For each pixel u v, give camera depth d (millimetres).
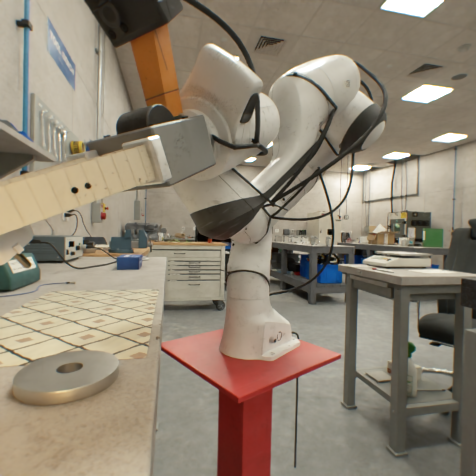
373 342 2971
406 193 9875
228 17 3532
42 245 1219
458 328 1532
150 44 262
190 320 3569
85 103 2855
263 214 683
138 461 184
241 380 625
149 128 224
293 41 3939
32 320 458
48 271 995
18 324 437
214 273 3999
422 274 1474
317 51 4147
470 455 1042
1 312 501
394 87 5098
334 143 679
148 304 574
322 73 503
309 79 492
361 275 1665
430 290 1471
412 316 3980
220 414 799
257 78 278
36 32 1798
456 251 2206
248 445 743
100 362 293
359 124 605
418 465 1382
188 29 3757
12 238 172
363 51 4123
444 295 1545
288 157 490
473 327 1741
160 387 2021
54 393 240
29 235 182
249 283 741
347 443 1518
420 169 9421
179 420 1672
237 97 283
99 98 3193
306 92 489
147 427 216
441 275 1452
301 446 1489
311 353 775
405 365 1440
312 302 4542
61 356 304
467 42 3883
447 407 1505
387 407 1846
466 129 6984
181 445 1476
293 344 812
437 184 8812
